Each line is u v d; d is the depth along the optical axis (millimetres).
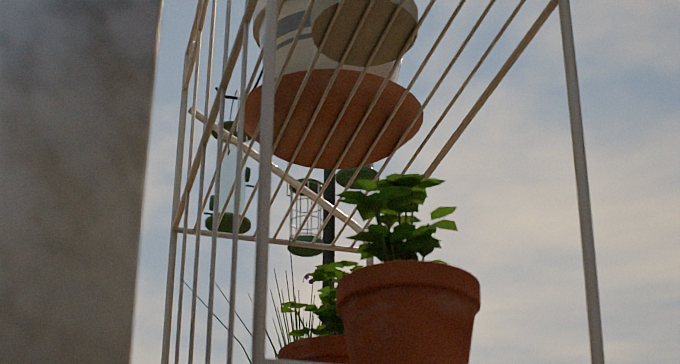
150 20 840
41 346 694
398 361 1045
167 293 1666
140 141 797
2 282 692
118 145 783
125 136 790
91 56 794
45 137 748
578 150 1089
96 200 757
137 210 775
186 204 1581
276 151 1507
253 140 1471
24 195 723
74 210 743
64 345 705
